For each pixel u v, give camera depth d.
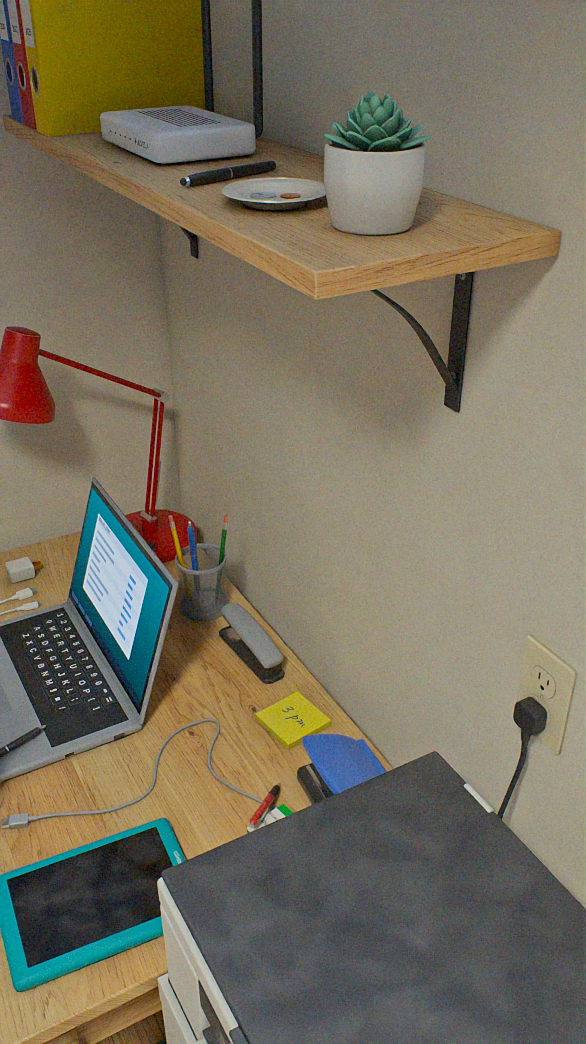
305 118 1.081
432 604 1.114
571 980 0.762
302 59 1.055
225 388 1.502
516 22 0.762
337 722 1.299
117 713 1.293
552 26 0.731
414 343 1.007
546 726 0.968
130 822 1.151
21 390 1.356
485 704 1.069
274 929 0.803
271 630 1.476
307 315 1.200
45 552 1.672
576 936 0.796
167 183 0.937
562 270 0.789
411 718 1.236
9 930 1.004
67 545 1.691
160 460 1.786
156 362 1.685
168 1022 0.971
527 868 0.856
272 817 1.104
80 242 1.516
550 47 0.738
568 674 0.914
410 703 1.228
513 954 0.782
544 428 0.860
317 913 0.817
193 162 1.031
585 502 0.838
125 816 1.159
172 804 1.175
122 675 1.324
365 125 0.727
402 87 0.912
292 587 1.473
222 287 1.410
